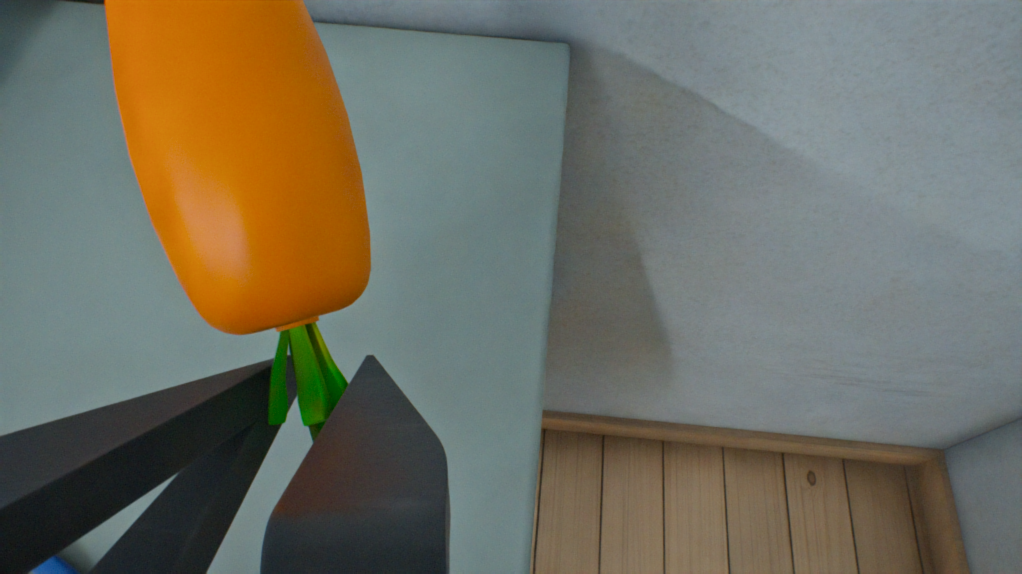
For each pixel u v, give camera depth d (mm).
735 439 1003
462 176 317
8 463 84
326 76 129
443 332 279
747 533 983
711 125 428
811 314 646
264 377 131
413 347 275
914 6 338
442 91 343
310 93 122
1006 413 832
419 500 73
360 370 129
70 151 320
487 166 320
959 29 347
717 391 861
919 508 1006
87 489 85
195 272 117
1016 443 845
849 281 584
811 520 994
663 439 1041
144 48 113
